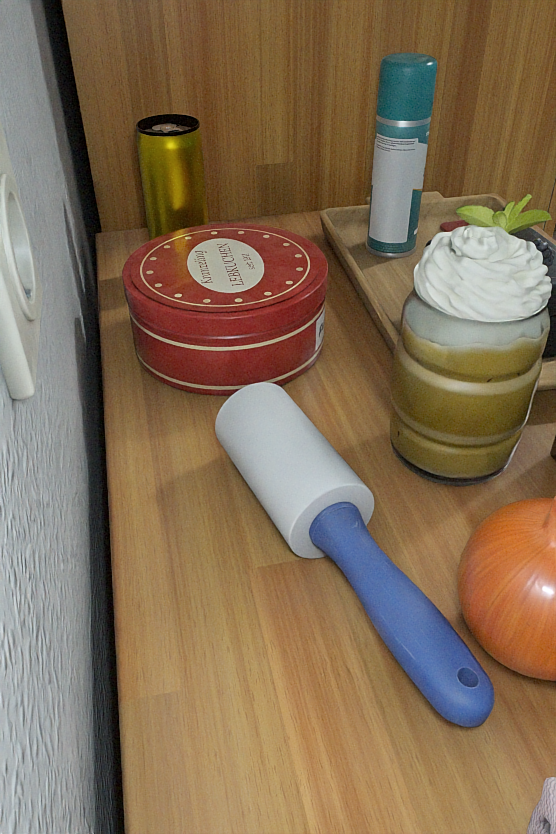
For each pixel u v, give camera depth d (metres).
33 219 0.376
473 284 0.346
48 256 0.417
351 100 0.768
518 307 0.349
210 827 0.279
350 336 0.560
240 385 0.494
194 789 0.291
